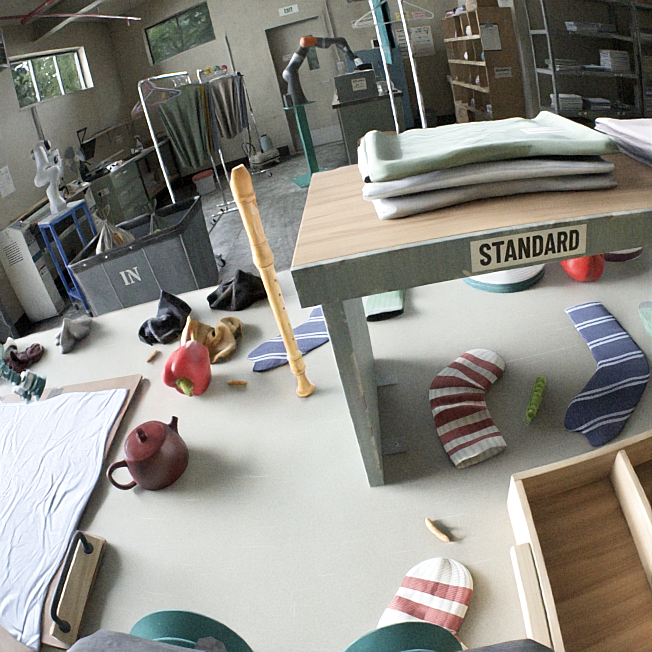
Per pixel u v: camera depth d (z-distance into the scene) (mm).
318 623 343
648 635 219
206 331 787
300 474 506
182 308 905
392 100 2328
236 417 615
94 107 4910
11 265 3130
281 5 5157
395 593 355
